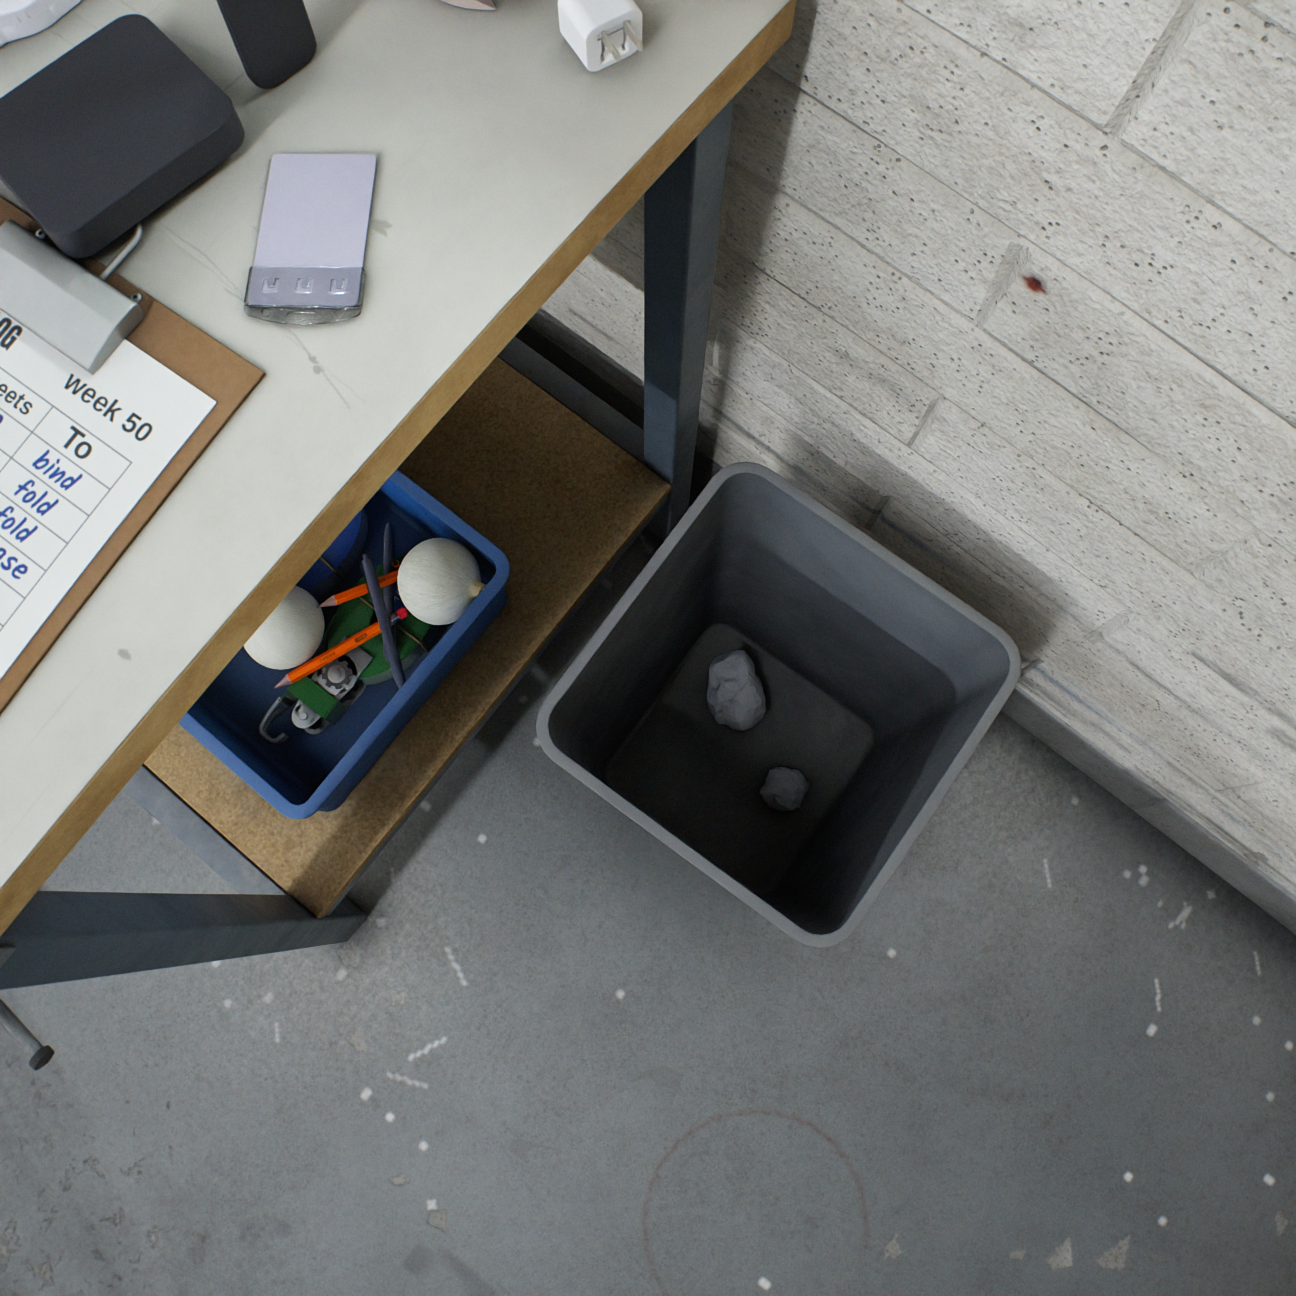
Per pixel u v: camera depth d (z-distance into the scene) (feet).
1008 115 1.956
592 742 3.916
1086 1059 4.224
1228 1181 4.115
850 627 3.774
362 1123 4.155
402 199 1.812
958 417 2.920
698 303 2.870
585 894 4.363
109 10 1.907
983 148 2.066
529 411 4.062
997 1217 4.088
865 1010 4.267
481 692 3.822
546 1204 4.094
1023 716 4.405
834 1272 4.042
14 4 1.832
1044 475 2.873
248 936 3.074
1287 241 1.763
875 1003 4.273
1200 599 2.836
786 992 4.281
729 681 4.367
